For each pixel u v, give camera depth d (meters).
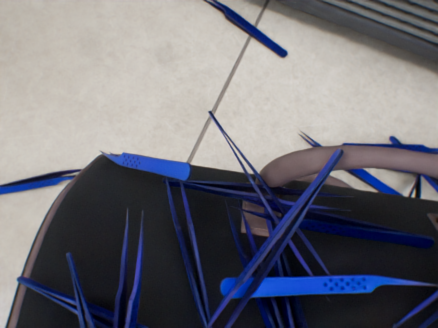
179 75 0.619
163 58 0.626
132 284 0.315
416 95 0.621
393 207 0.396
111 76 0.615
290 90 0.617
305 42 0.642
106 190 0.363
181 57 0.628
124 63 0.622
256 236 0.342
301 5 0.609
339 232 0.339
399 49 0.643
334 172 0.582
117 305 0.280
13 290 0.524
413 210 0.396
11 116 0.592
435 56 0.591
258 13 0.654
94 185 0.368
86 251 0.322
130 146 0.584
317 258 0.320
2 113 0.593
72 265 0.297
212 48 0.634
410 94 0.621
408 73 0.631
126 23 0.642
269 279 0.299
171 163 0.339
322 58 0.634
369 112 0.610
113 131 0.590
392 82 0.626
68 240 0.326
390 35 0.592
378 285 0.310
